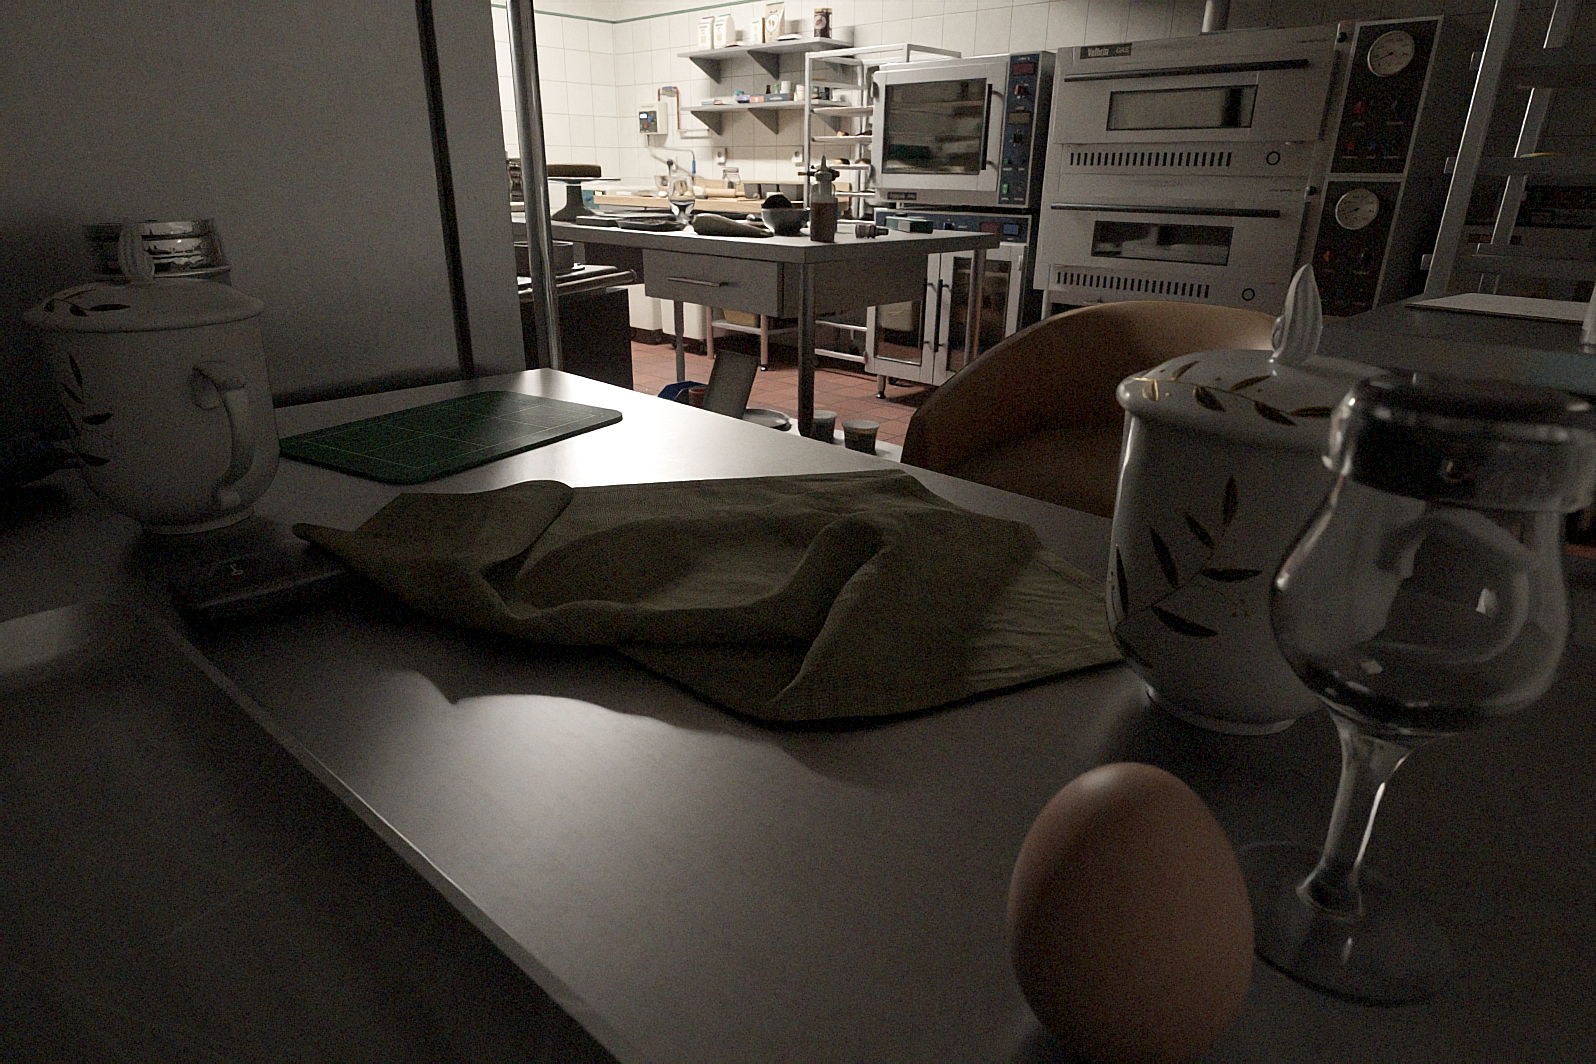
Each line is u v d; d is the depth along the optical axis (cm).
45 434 57.2
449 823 23.4
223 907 20.5
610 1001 18.5
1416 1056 17.6
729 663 30.8
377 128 66.1
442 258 71.8
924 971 19.3
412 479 48.7
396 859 19.5
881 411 441.8
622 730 27.4
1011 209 443.6
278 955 19.3
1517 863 22.6
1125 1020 15.3
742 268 226.4
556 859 22.3
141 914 20.3
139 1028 17.7
